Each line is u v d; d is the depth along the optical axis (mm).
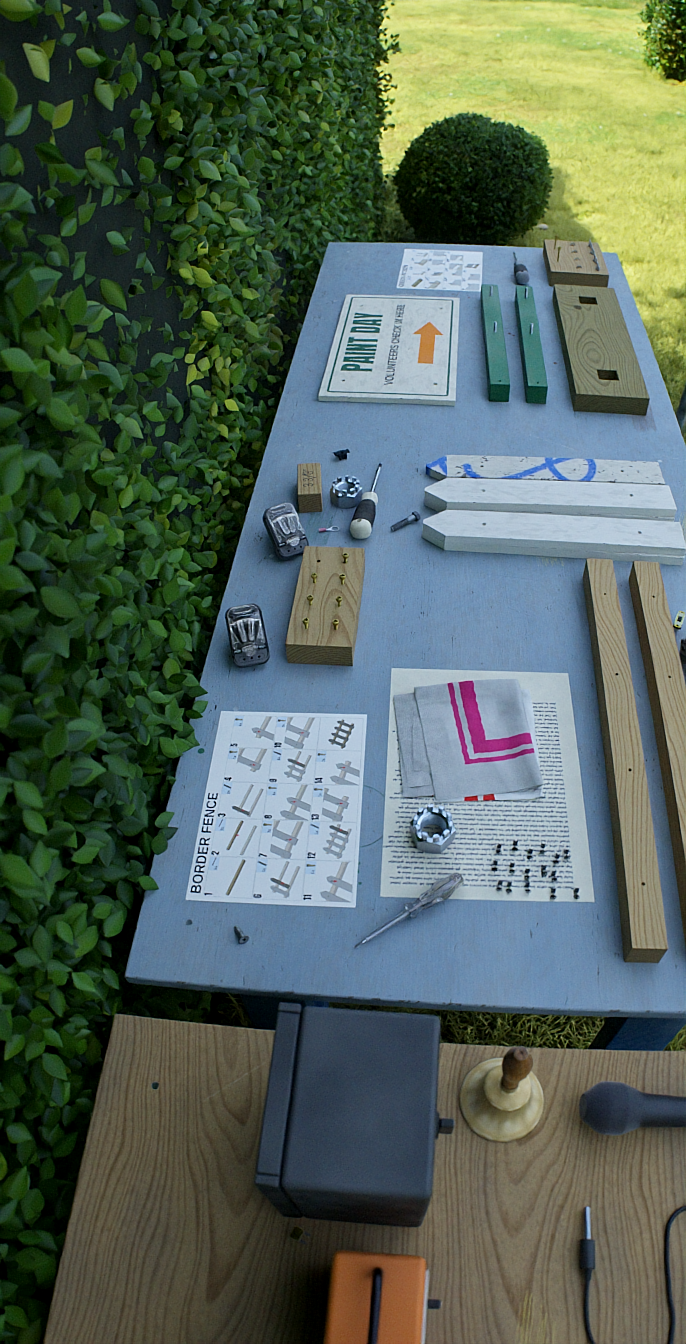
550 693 1108
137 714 906
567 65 6722
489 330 1685
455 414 1544
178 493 1156
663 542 1252
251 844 974
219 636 1190
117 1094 792
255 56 1275
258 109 1384
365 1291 554
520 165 3328
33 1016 735
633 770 981
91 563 779
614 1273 674
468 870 946
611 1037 1136
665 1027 1088
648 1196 716
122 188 925
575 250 1958
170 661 1065
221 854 967
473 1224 709
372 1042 629
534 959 876
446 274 1959
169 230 1089
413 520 1335
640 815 942
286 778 1033
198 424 1297
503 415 1540
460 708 1084
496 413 1545
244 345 1487
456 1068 805
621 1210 710
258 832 985
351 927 906
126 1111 781
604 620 1140
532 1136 759
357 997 856
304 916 916
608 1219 705
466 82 6222
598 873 938
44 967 721
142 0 877
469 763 1030
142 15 901
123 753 882
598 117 5515
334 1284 558
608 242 3850
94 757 884
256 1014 1159
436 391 1577
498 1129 752
